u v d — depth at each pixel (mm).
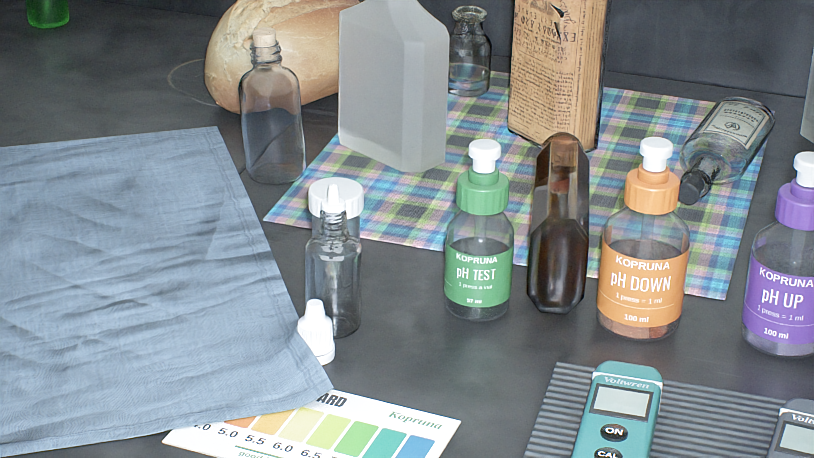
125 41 1239
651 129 1109
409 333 862
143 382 811
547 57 1038
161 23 1276
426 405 801
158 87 1158
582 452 731
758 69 1173
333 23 1102
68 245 939
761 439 777
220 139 1078
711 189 1026
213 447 762
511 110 1085
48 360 827
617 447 735
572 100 1042
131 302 882
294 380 808
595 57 1034
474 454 765
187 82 1168
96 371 819
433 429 780
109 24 1271
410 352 845
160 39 1244
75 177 1020
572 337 863
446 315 880
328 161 1049
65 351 835
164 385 809
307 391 799
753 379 830
